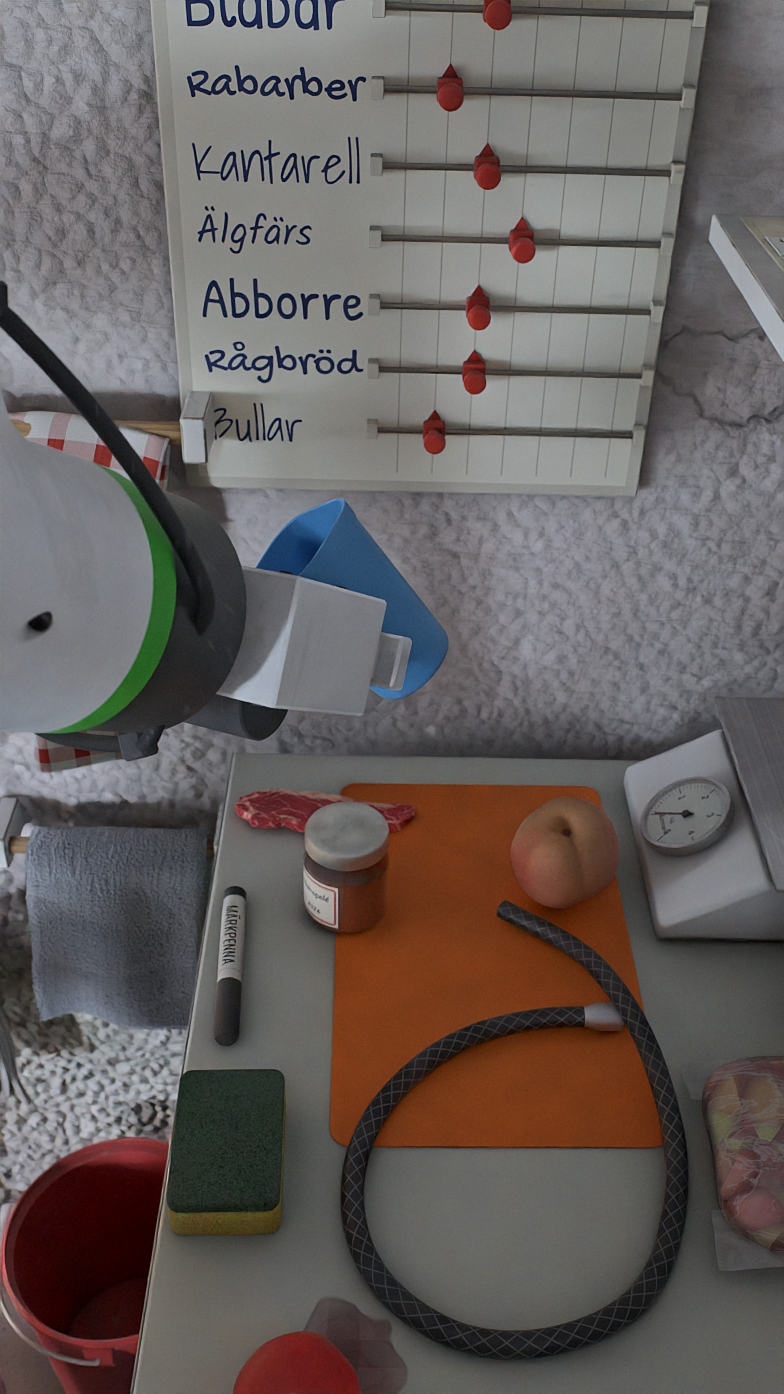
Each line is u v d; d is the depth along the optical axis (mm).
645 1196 784
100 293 911
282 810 1039
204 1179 750
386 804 1047
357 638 588
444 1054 849
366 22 794
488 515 1014
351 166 844
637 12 783
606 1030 874
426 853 1017
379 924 955
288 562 706
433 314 903
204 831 1152
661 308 890
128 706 486
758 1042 879
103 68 824
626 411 946
